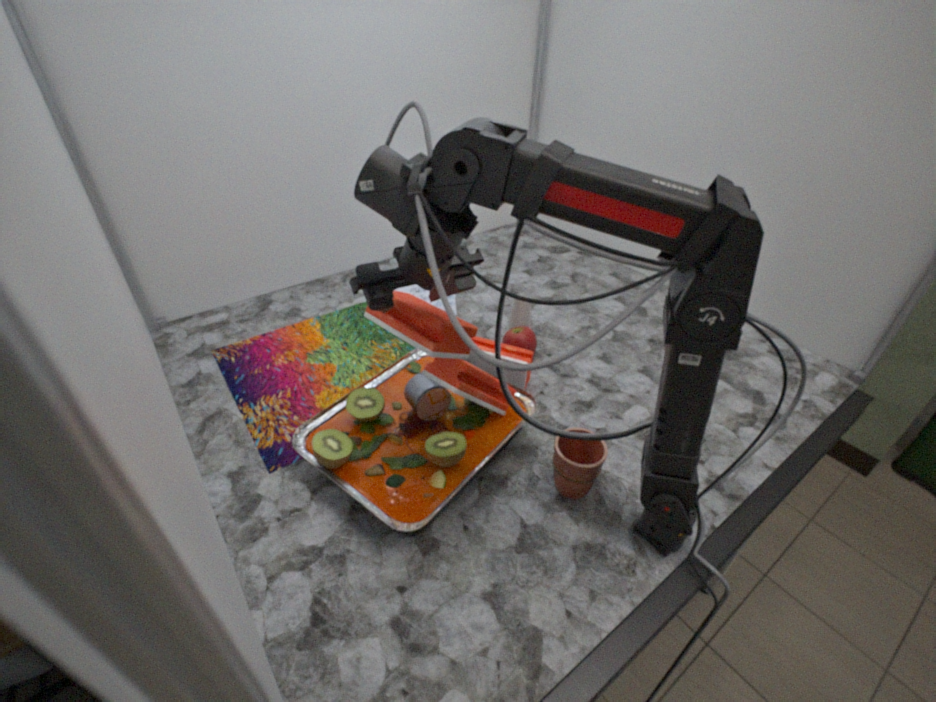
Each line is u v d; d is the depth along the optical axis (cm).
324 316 106.9
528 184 40.2
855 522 162.0
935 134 73.2
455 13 108.8
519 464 73.6
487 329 103.8
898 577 146.2
